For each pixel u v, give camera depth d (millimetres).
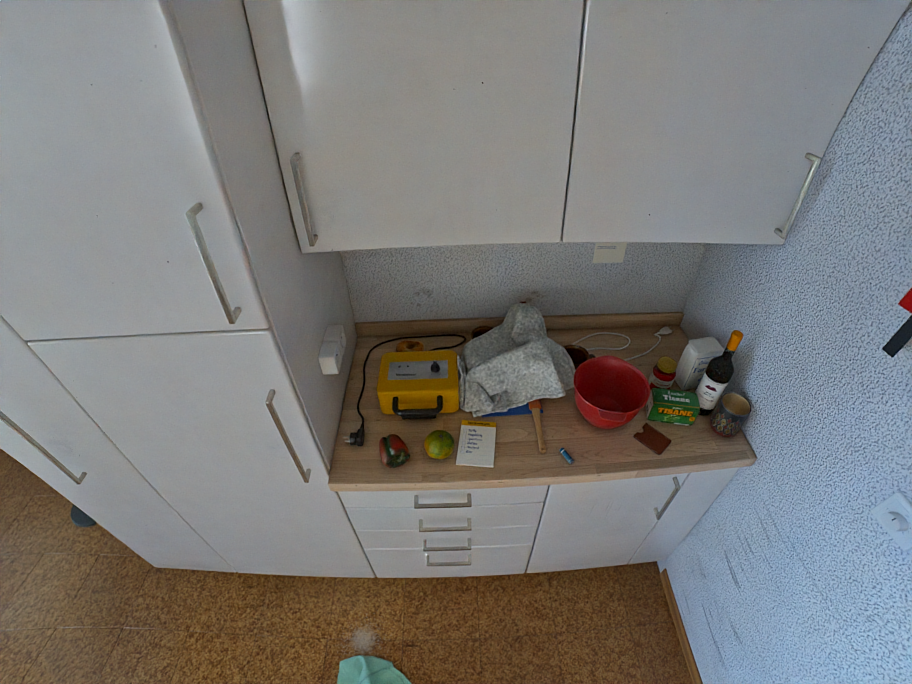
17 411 962
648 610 1586
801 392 942
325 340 1153
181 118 547
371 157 842
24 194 603
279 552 1492
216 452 1070
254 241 741
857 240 768
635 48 705
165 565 1635
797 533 944
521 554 1510
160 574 1730
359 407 1310
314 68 724
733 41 689
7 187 594
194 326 795
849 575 801
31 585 1687
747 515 1143
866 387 763
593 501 1263
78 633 1545
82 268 698
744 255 1146
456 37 699
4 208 617
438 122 800
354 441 1184
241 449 1060
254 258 741
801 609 923
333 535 1383
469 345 1352
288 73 727
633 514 1338
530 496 1226
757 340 1108
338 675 1451
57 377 883
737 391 1208
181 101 532
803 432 934
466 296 1477
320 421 1094
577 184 885
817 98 749
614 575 1708
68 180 592
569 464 1133
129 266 701
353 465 1153
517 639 1541
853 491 793
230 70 624
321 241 963
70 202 616
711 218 932
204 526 1366
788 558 970
